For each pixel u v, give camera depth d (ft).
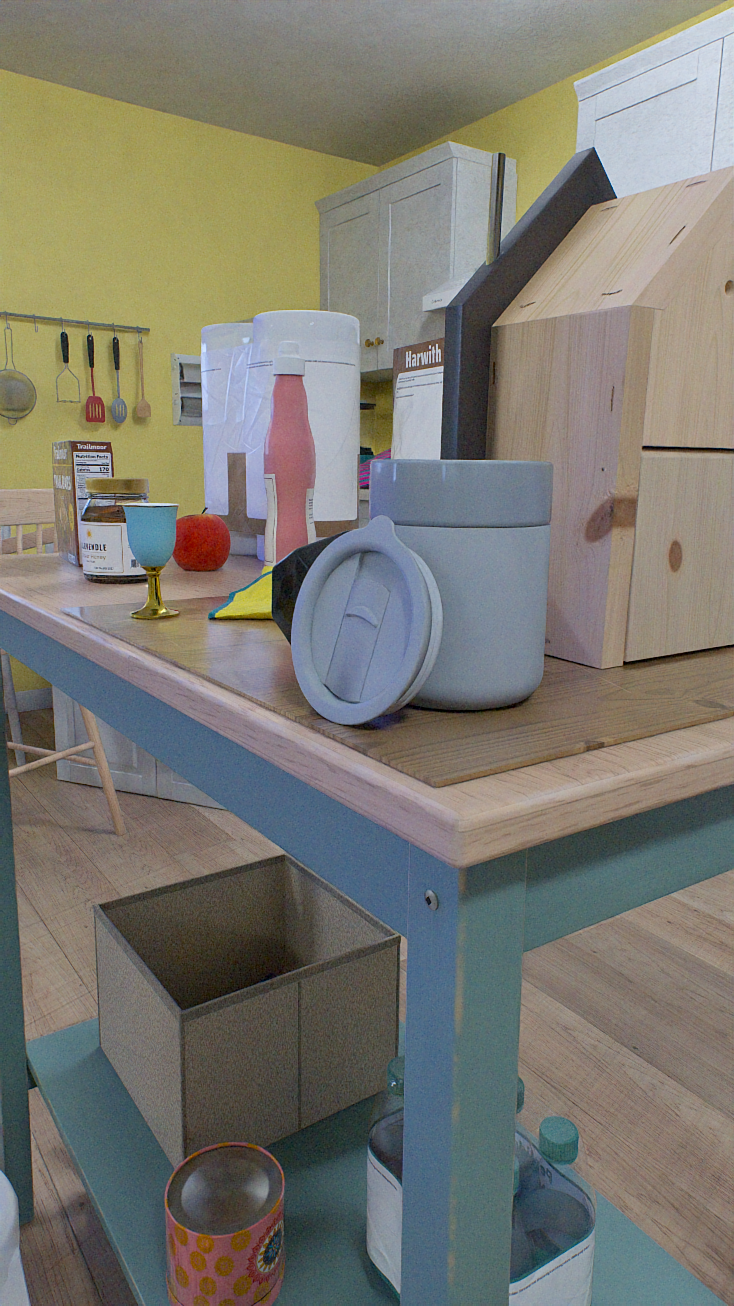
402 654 1.188
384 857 1.223
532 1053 5.085
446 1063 1.119
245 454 3.484
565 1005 5.539
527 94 11.017
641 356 1.518
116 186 11.542
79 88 11.075
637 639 1.646
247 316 12.836
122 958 3.476
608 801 1.082
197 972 4.070
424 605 1.149
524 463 1.244
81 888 6.980
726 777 1.220
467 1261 1.174
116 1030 3.634
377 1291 2.758
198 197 12.161
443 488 1.229
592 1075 4.915
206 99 11.293
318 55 10.060
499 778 1.063
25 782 9.279
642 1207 4.066
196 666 1.596
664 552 1.647
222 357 3.531
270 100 11.281
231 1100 3.182
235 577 2.965
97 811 8.520
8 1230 1.361
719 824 1.384
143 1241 2.923
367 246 12.362
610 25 9.358
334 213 12.887
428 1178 1.179
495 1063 1.143
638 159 8.671
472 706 1.302
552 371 1.637
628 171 8.776
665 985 5.776
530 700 1.389
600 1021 5.388
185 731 1.771
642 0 8.881
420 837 1.002
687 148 8.238
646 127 8.569
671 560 1.663
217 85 10.882
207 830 8.108
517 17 9.198
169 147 11.841
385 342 12.202
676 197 1.638
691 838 1.347
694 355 1.594
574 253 1.746
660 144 8.462
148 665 1.667
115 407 11.759
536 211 1.791
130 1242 2.920
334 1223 2.992
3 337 11.076
